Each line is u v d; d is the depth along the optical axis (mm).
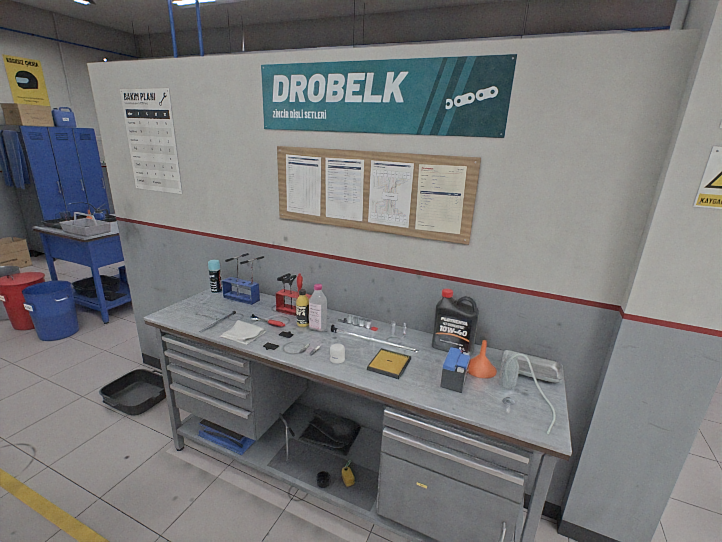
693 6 1313
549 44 1358
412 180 1701
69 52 5400
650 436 1542
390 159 1714
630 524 1689
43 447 2225
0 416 2446
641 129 1322
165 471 2103
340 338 1811
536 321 1668
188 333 1819
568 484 1821
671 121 1283
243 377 1773
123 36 6032
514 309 1693
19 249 4915
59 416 2468
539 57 1381
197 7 2150
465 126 1549
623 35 1268
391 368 1572
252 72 1881
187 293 2584
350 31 4811
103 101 2370
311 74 1755
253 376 1797
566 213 1495
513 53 1410
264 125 1939
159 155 2305
